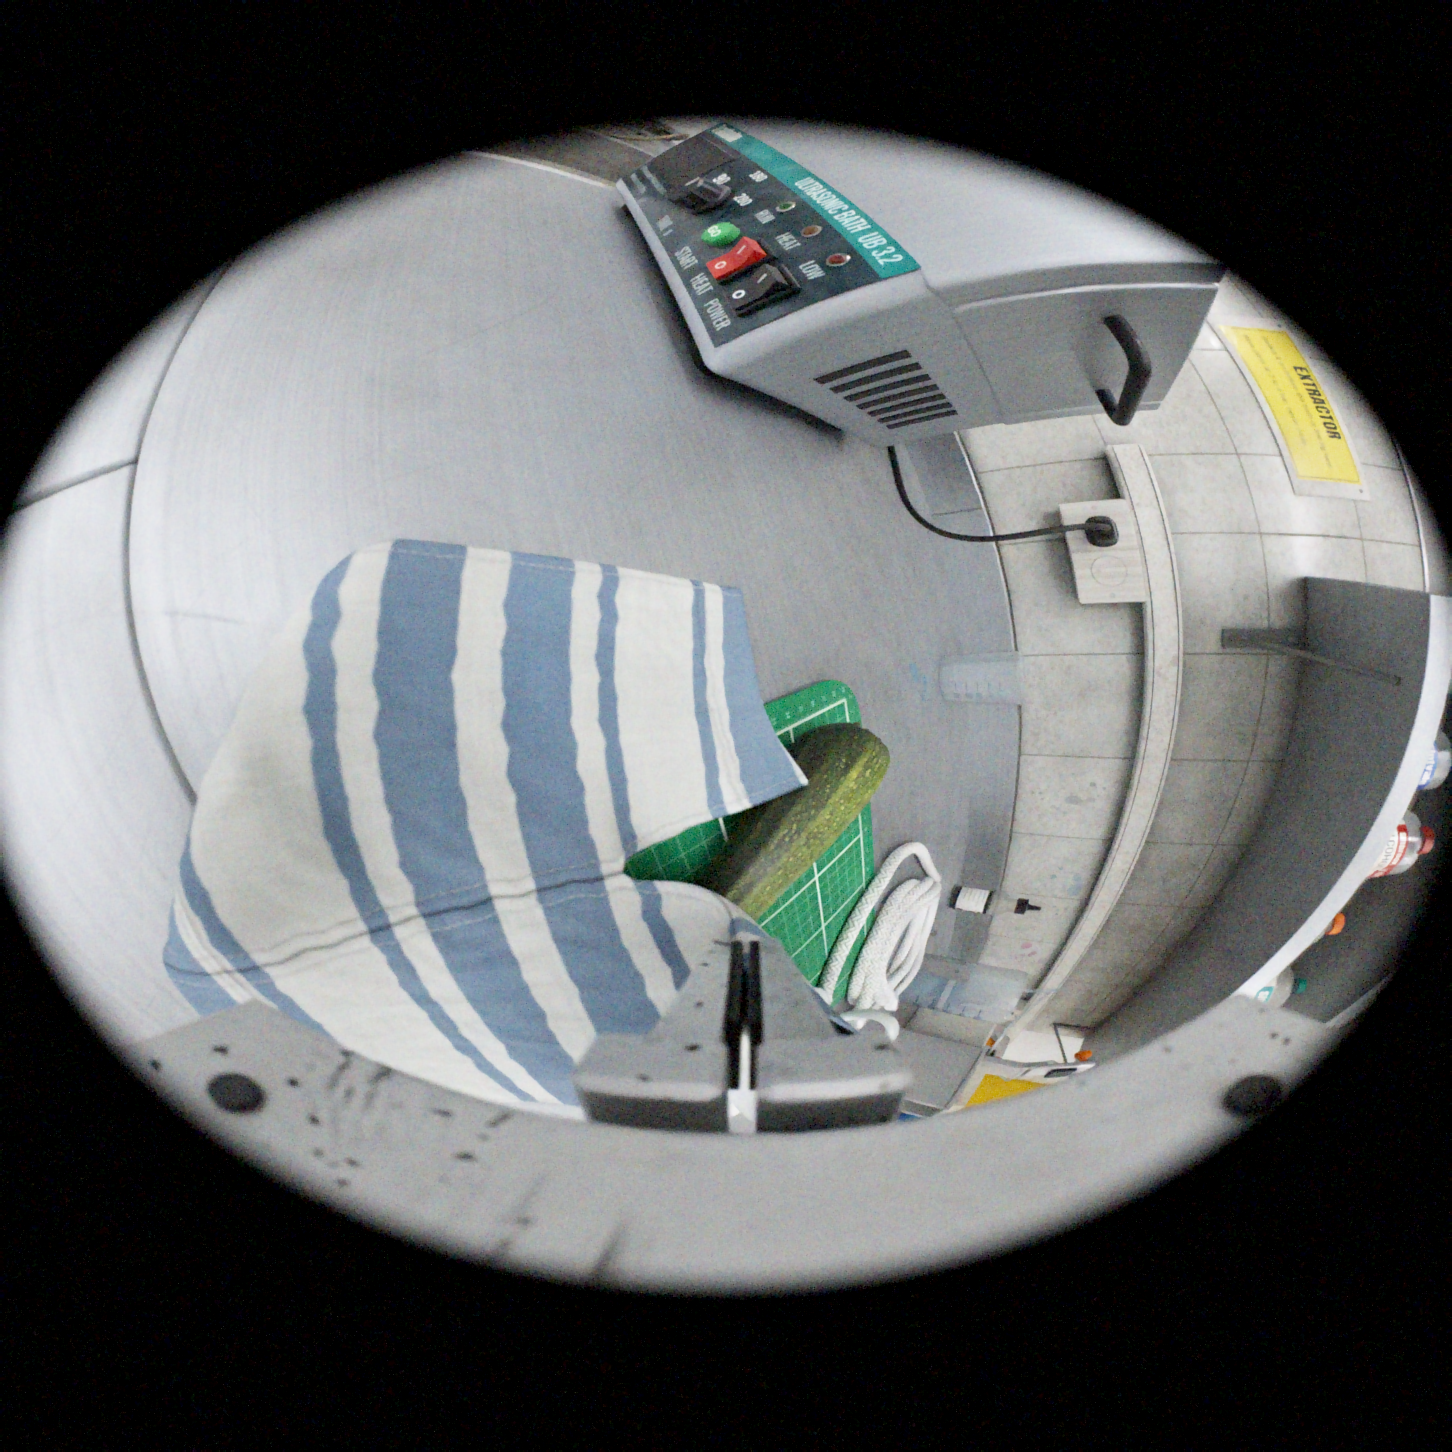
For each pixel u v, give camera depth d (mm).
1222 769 272
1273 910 146
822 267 66
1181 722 300
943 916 494
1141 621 300
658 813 123
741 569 159
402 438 67
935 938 486
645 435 121
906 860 317
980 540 273
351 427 56
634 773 118
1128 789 359
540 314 79
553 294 78
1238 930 192
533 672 98
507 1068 70
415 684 73
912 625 304
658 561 130
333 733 57
